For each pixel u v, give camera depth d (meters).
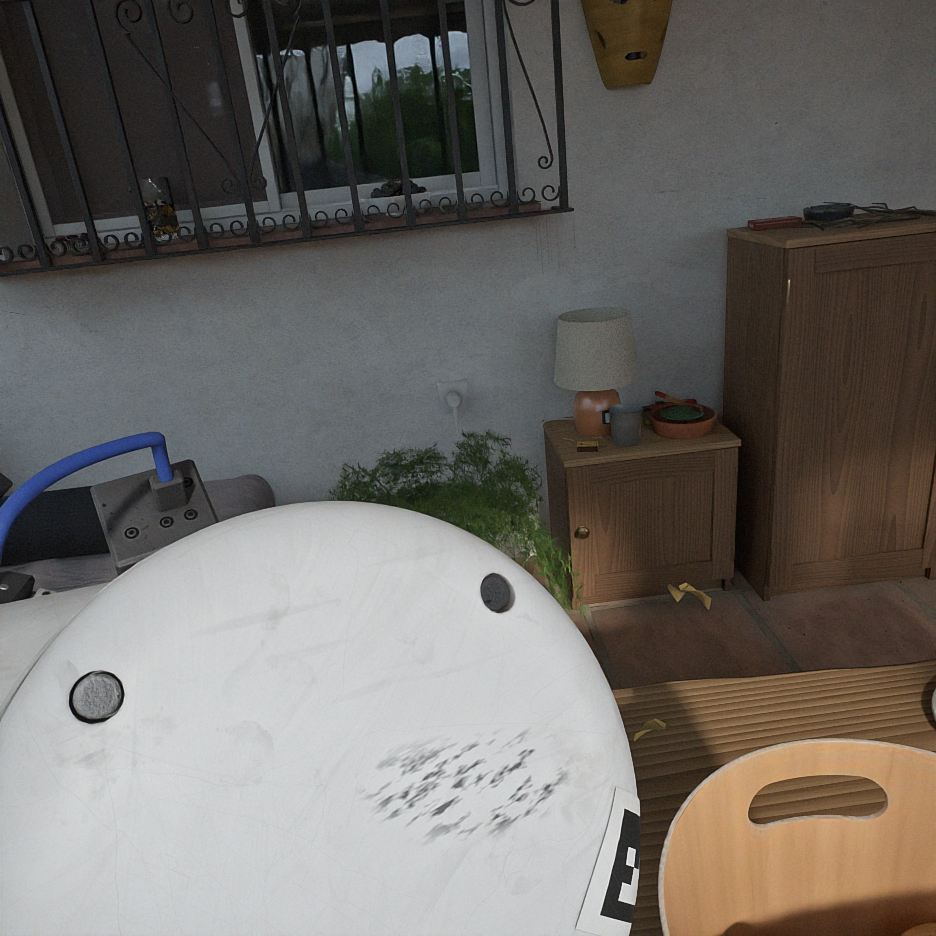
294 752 0.098
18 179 1.707
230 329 2.007
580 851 0.110
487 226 1.954
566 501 1.902
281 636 0.101
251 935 0.092
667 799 0.753
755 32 1.828
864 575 1.942
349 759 0.101
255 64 1.949
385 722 0.104
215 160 2.006
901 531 1.909
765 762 0.435
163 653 0.095
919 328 1.709
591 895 0.109
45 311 1.956
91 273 1.929
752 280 1.805
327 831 0.098
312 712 0.100
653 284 2.041
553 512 2.164
